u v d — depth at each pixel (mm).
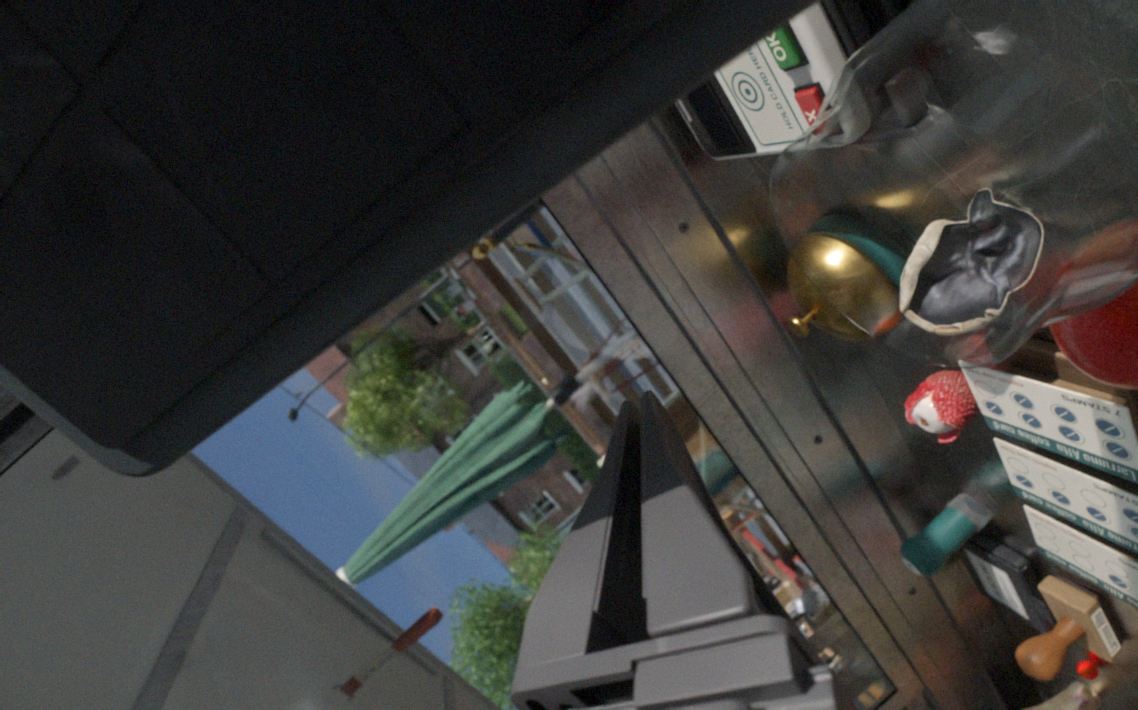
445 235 95
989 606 605
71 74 86
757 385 469
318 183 91
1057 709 525
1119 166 212
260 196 93
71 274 105
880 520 542
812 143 284
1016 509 440
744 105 306
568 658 121
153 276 103
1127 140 203
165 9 80
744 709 95
